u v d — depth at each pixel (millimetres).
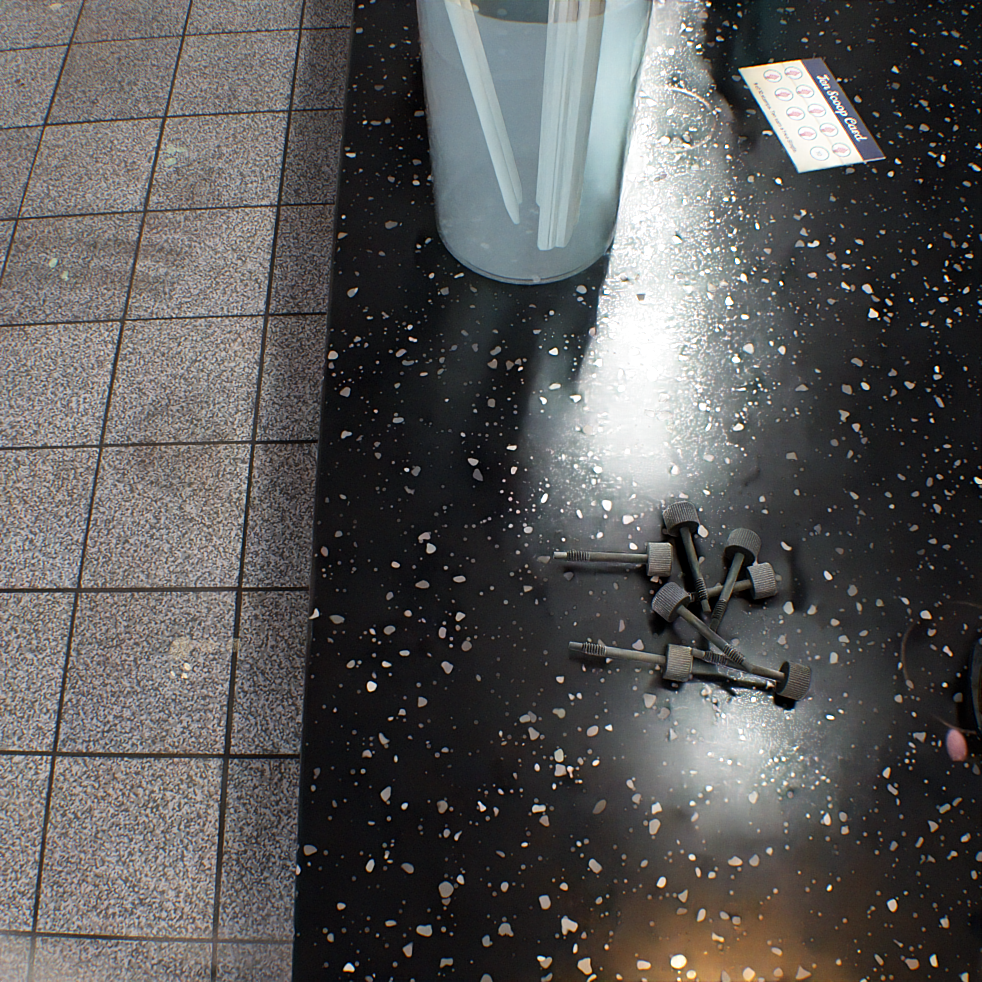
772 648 450
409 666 447
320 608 459
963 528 475
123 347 1476
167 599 1302
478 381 511
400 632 454
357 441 496
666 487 485
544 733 434
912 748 429
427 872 408
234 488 1372
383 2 642
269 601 1301
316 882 406
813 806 419
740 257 546
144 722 1231
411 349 520
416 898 404
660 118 593
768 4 643
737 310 530
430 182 570
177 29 1790
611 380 511
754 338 523
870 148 583
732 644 451
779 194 567
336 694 441
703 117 594
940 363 516
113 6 1827
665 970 391
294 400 1433
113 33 1791
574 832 415
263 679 1256
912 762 426
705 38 626
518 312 530
